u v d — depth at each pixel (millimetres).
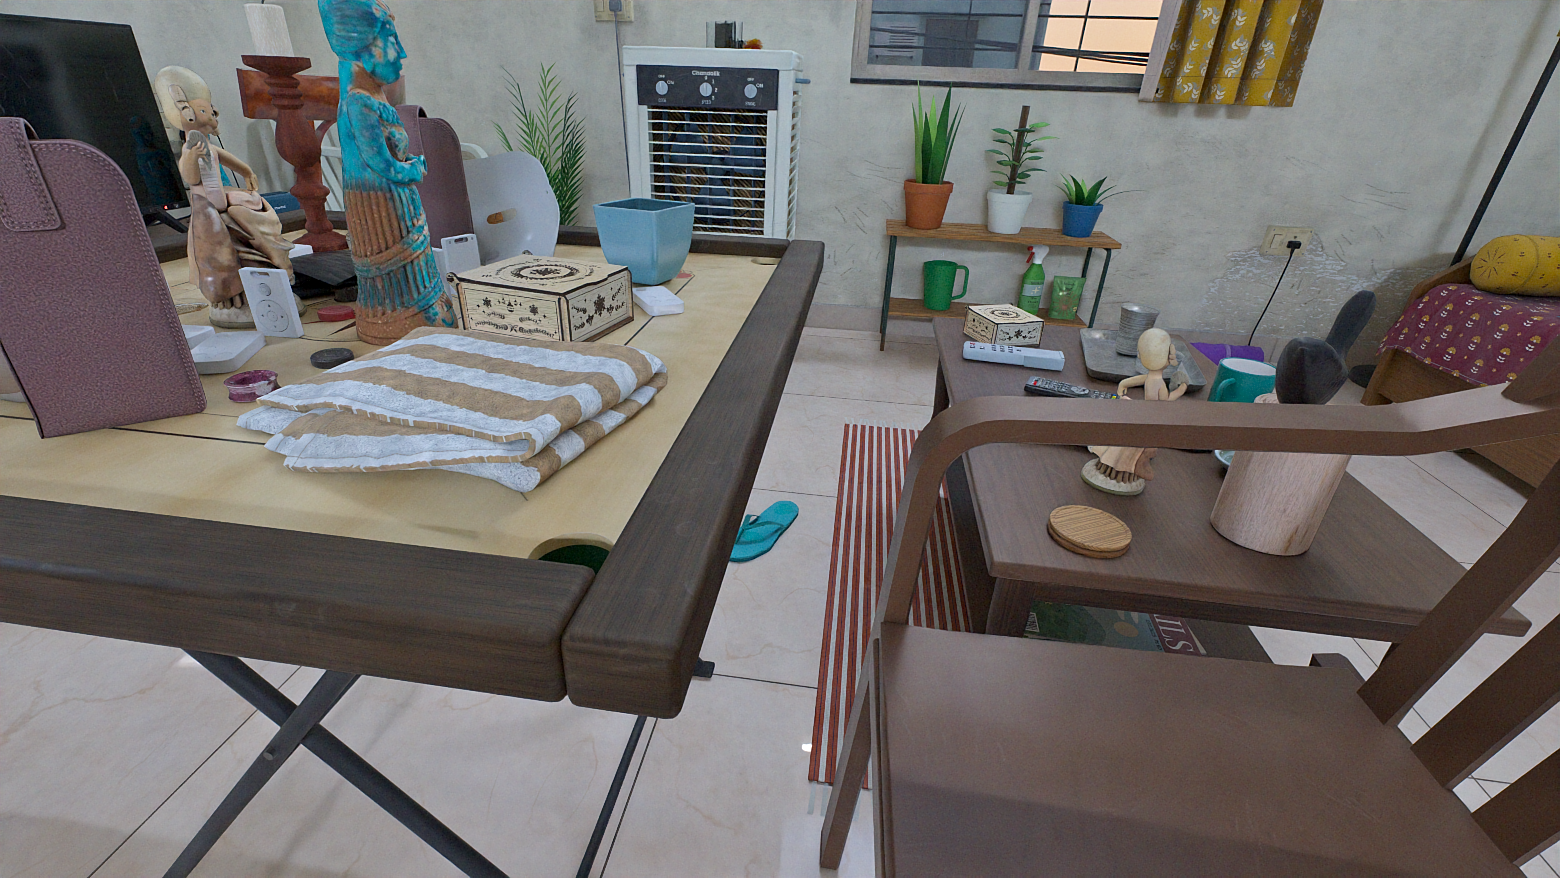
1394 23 2162
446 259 747
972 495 918
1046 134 2439
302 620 292
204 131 586
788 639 1243
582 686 285
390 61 551
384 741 1027
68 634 1199
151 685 1106
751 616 1294
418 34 2596
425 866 867
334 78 1255
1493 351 1847
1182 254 2548
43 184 394
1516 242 1887
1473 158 2288
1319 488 752
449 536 364
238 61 2240
